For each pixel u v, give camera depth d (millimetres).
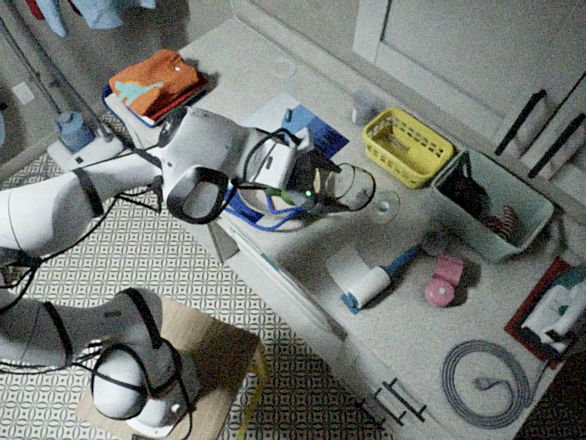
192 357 1206
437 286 1103
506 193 1212
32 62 2111
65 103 2399
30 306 764
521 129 708
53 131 2457
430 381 1045
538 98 606
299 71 1525
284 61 1544
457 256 1196
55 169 2443
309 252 1205
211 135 637
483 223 1214
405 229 1236
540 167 675
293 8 1437
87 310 833
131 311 867
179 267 2163
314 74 1518
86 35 2230
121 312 855
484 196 1276
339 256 1164
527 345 1078
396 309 1128
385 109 1316
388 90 1363
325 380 1911
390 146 1367
